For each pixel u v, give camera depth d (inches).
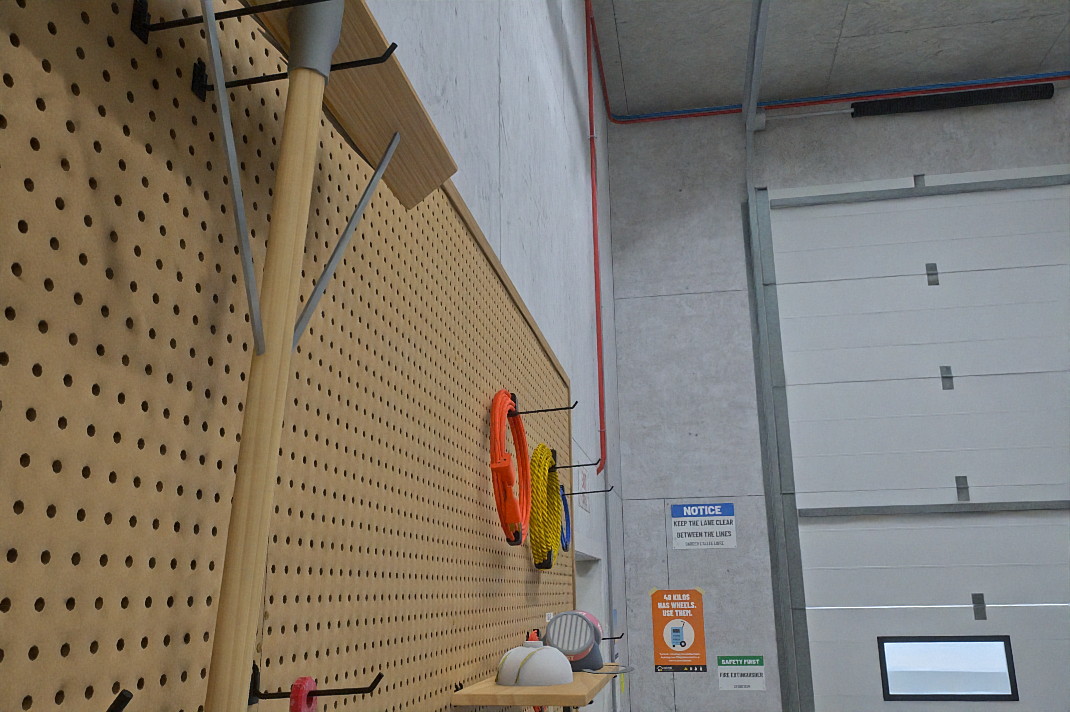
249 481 21.24
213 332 27.04
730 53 199.01
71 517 20.28
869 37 194.13
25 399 19.08
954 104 205.28
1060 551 179.95
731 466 197.45
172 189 25.19
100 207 21.97
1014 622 178.05
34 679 18.86
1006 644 177.00
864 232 203.70
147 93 24.26
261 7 23.40
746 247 209.57
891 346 196.14
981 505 183.03
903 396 192.96
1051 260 195.11
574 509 116.29
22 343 19.09
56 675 19.51
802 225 206.58
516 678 51.88
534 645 54.13
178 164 25.58
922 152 208.55
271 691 29.23
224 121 20.09
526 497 68.86
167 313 24.58
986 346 192.73
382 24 48.44
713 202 214.12
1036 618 177.57
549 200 110.41
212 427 26.56
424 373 48.77
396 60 28.90
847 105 214.71
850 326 198.79
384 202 43.72
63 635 19.80
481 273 64.58
